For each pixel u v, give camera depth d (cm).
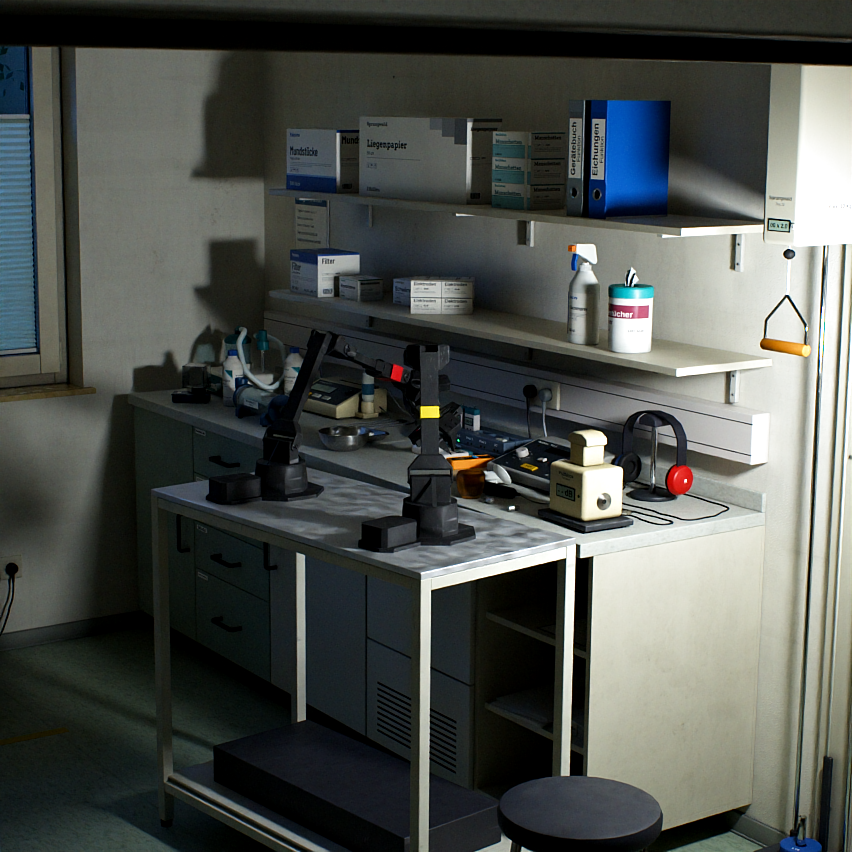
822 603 424.2
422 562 374.2
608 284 478.8
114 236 601.3
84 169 591.2
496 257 519.9
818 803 427.5
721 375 445.7
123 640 614.2
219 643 567.2
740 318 438.1
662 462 467.6
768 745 444.4
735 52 102.1
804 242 380.7
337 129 542.5
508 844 414.1
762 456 433.2
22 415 592.5
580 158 438.0
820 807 424.1
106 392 608.9
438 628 459.8
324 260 550.7
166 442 585.3
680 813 436.8
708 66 438.7
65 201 601.3
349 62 576.2
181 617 588.9
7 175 587.7
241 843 447.6
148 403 589.3
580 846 331.8
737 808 456.2
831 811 424.1
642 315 433.5
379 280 543.7
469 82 522.5
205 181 617.7
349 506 424.8
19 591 601.9
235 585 553.7
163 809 455.5
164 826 456.7
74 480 607.2
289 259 621.2
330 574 503.7
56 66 592.2
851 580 411.7
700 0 90.8
